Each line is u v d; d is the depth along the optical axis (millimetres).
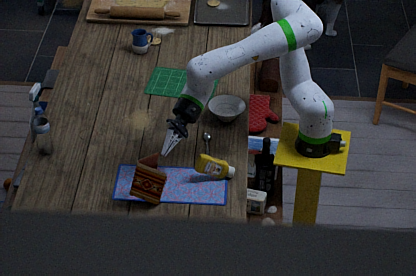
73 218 455
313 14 3151
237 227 452
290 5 3203
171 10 4226
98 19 4148
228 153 3366
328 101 3399
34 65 5237
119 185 3198
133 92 3691
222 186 3203
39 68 5212
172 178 3235
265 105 4105
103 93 3682
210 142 3420
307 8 3182
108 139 3425
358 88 5099
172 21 4139
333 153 3535
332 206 4256
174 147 3390
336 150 3518
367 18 5768
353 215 4205
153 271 425
